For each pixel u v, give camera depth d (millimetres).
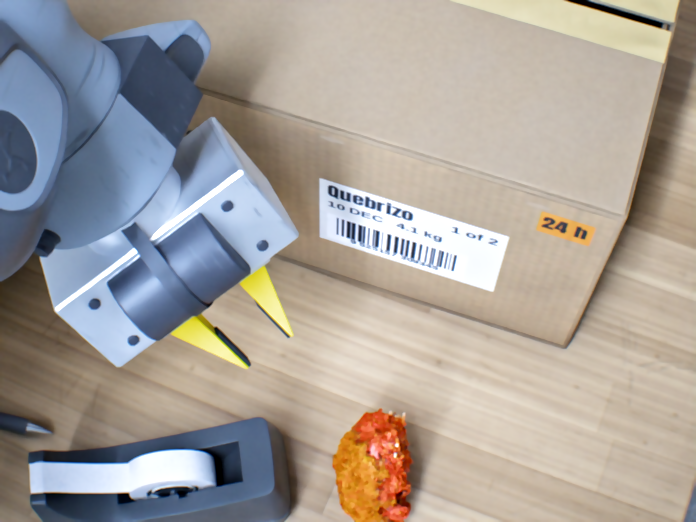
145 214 601
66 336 871
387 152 722
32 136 489
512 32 752
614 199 693
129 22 758
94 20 759
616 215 693
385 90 731
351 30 754
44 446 829
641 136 714
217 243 601
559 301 802
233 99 735
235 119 753
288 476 791
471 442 829
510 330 865
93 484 762
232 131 767
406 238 803
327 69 739
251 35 752
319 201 803
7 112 481
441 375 854
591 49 746
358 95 730
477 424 835
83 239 581
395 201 768
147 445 789
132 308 603
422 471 819
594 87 732
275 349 865
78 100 552
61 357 862
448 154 709
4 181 471
